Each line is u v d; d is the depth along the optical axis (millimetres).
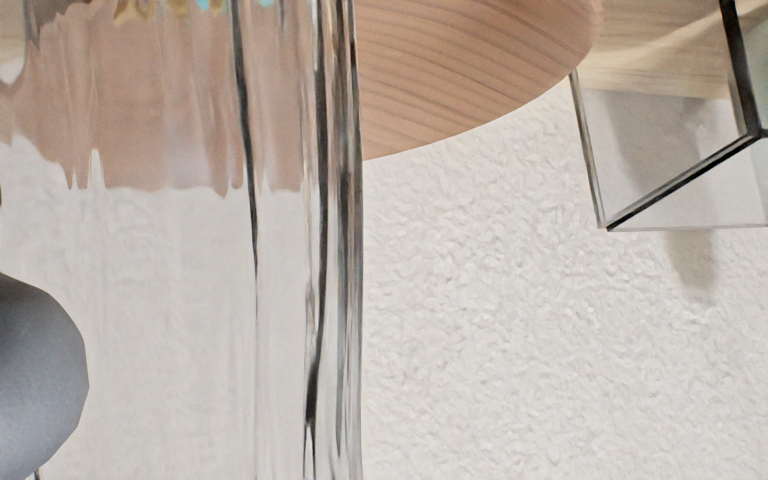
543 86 464
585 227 594
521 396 559
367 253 546
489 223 574
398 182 561
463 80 482
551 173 594
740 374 609
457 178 573
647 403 584
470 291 562
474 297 562
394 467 527
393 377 537
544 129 598
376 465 525
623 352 585
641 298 597
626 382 582
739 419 602
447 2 473
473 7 470
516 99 473
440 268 558
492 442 548
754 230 633
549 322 574
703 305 610
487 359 557
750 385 609
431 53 485
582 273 587
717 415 598
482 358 556
